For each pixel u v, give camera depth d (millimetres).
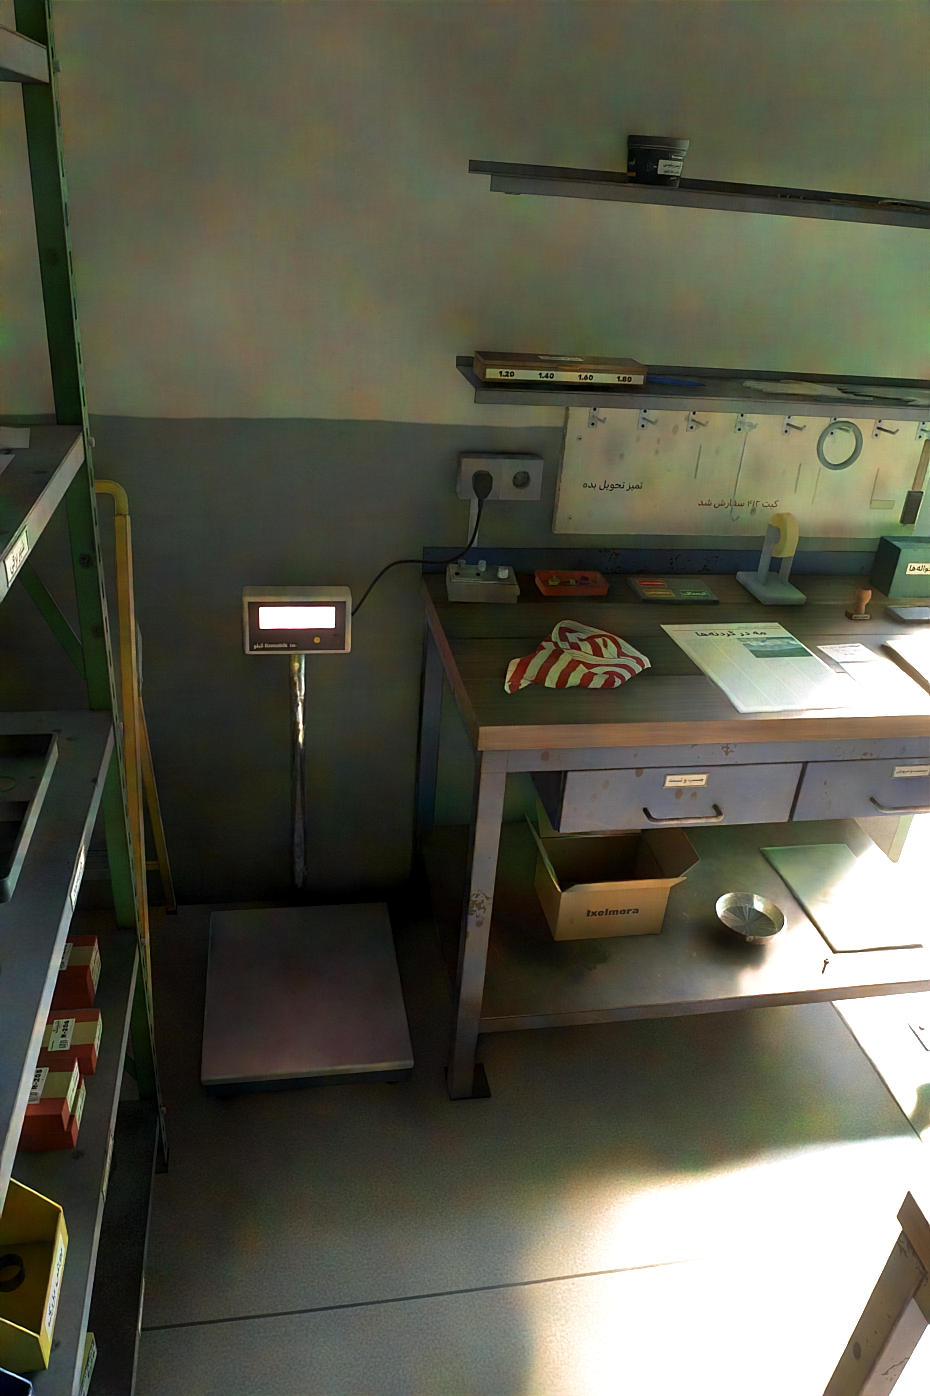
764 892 2322
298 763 2218
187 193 1737
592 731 1621
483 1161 1888
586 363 1823
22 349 1810
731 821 1785
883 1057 2184
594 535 2186
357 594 2156
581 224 1875
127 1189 1620
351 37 1667
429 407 1991
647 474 2106
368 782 2391
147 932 1887
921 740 1768
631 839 2271
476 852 1713
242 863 2440
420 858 2385
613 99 1781
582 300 1942
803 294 2010
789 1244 1774
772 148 1866
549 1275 1696
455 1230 1759
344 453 2006
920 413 1914
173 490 1982
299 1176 1832
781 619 2064
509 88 1744
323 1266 1682
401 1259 1704
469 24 1687
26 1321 1039
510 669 1734
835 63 1812
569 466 2068
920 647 1954
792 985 2054
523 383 1809
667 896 2122
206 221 1763
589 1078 2082
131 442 1923
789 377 2050
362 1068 1968
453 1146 1913
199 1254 1684
